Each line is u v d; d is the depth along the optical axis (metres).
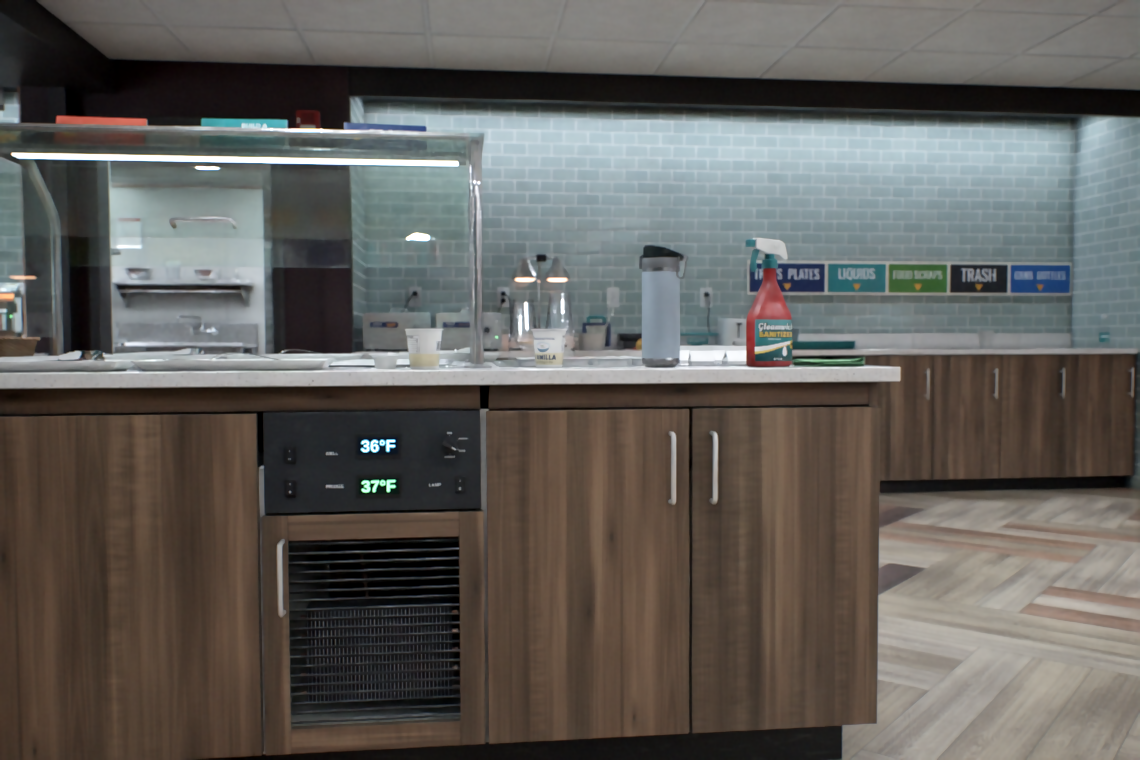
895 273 6.354
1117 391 5.877
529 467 1.937
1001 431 5.799
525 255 6.077
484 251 6.045
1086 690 2.524
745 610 2.002
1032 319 6.495
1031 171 6.450
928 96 5.614
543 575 1.949
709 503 1.984
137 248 9.549
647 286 2.005
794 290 6.278
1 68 4.694
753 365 2.006
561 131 6.072
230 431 1.865
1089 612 3.245
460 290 6.039
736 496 1.990
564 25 4.548
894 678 2.618
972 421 5.774
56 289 2.523
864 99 5.569
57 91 5.029
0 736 1.839
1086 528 4.689
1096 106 5.739
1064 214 6.490
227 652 1.882
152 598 1.861
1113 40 4.804
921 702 2.444
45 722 1.848
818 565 2.017
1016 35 4.717
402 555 2.791
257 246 9.690
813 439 2.004
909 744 2.190
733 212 6.222
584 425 1.946
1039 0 4.235
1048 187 6.469
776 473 1.998
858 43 4.840
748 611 2.003
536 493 1.941
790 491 2.003
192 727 1.880
